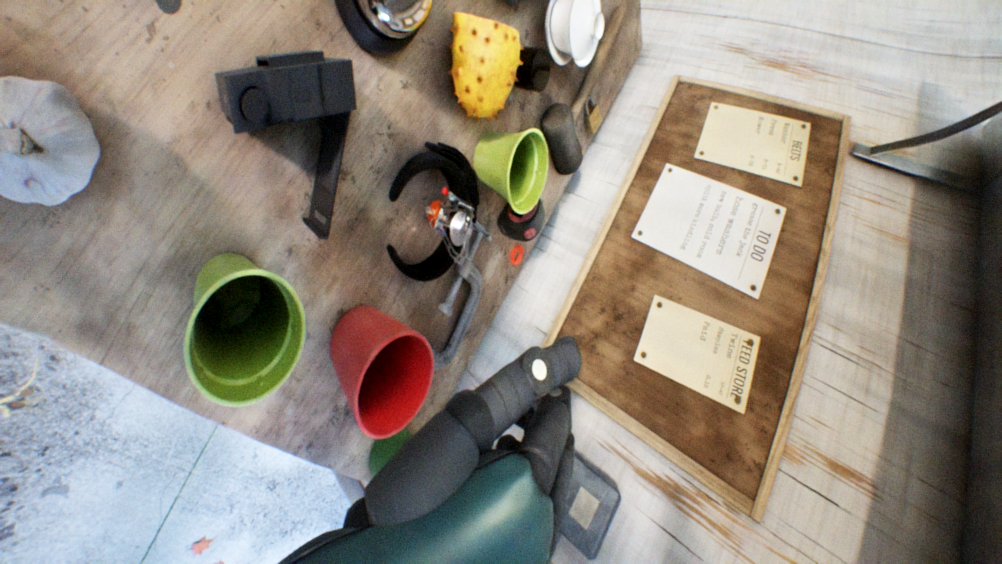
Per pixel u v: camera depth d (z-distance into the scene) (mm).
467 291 583
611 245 651
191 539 1070
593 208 712
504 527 104
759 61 724
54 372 685
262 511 1295
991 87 497
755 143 628
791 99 637
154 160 228
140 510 912
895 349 410
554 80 609
